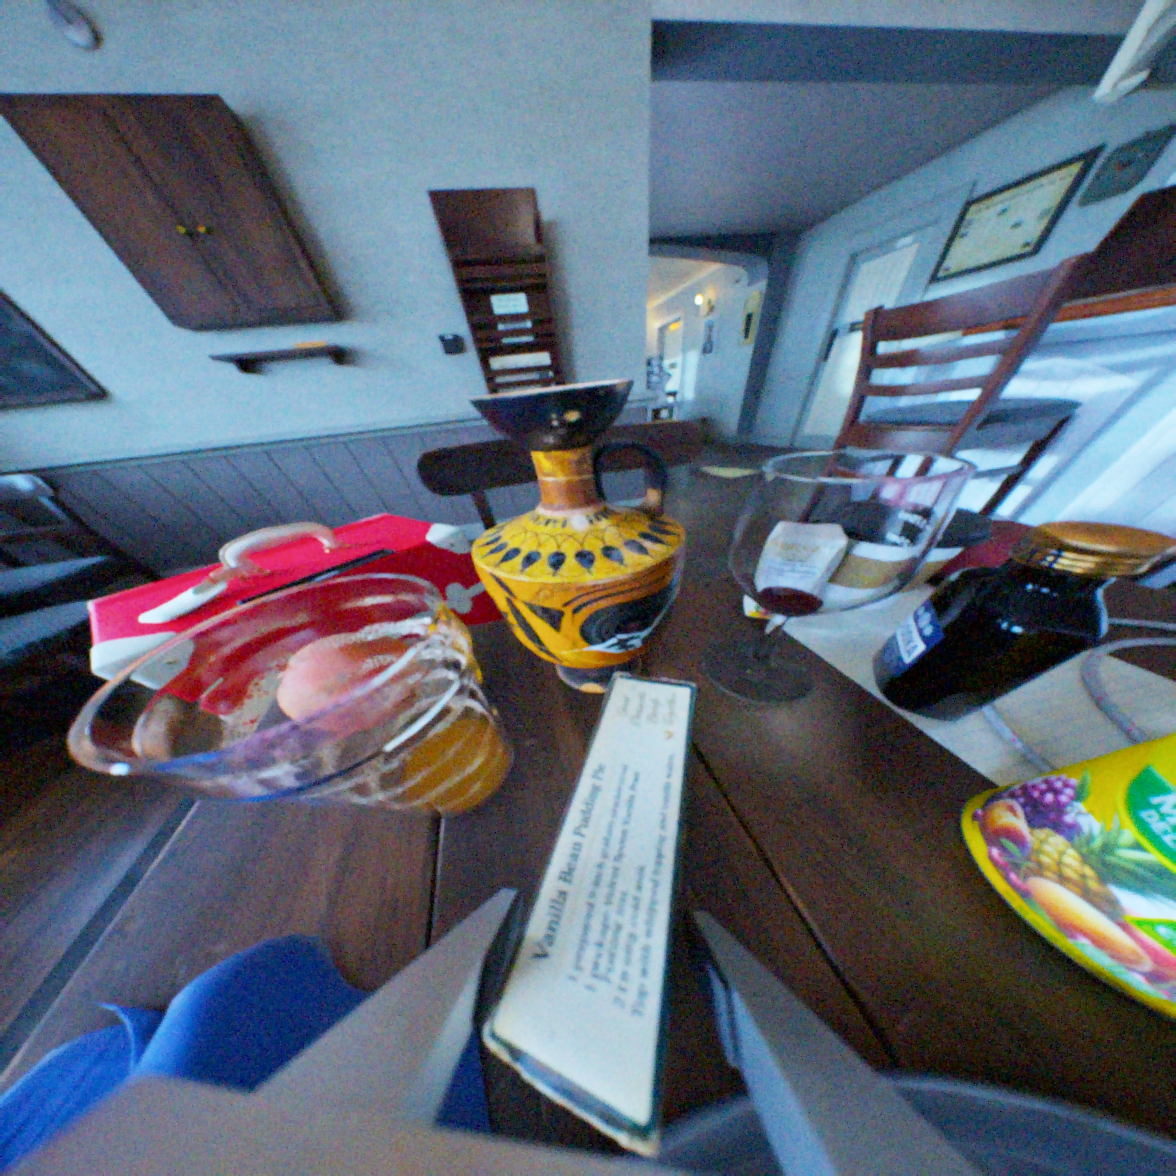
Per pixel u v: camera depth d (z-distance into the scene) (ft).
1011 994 0.335
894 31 3.894
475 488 1.979
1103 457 3.275
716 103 5.172
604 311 5.094
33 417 4.559
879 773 0.528
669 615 0.541
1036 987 0.338
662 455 2.049
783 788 0.522
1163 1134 0.239
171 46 3.056
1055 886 0.341
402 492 6.357
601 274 4.790
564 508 0.443
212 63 3.150
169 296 3.881
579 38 3.466
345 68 3.307
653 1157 0.248
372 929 0.425
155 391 4.640
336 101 3.419
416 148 3.719
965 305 2.495
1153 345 2.866
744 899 0.415
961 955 0.360
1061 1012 0.324
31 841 2.518
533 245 4.267
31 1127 0.318
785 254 10.514
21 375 4.251
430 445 5.885
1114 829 0.299
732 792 0.524
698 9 3.497
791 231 10.150
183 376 4.595
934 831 0.457
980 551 0.835
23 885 2.264
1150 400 2.955
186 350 4.428
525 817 0.522
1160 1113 0.277
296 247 3.838
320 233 3.989
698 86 4.841
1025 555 0.427
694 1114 0.261
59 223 3.566
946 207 7.207
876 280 8.881
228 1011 0.324
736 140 6.021
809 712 0.634
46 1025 0.380
